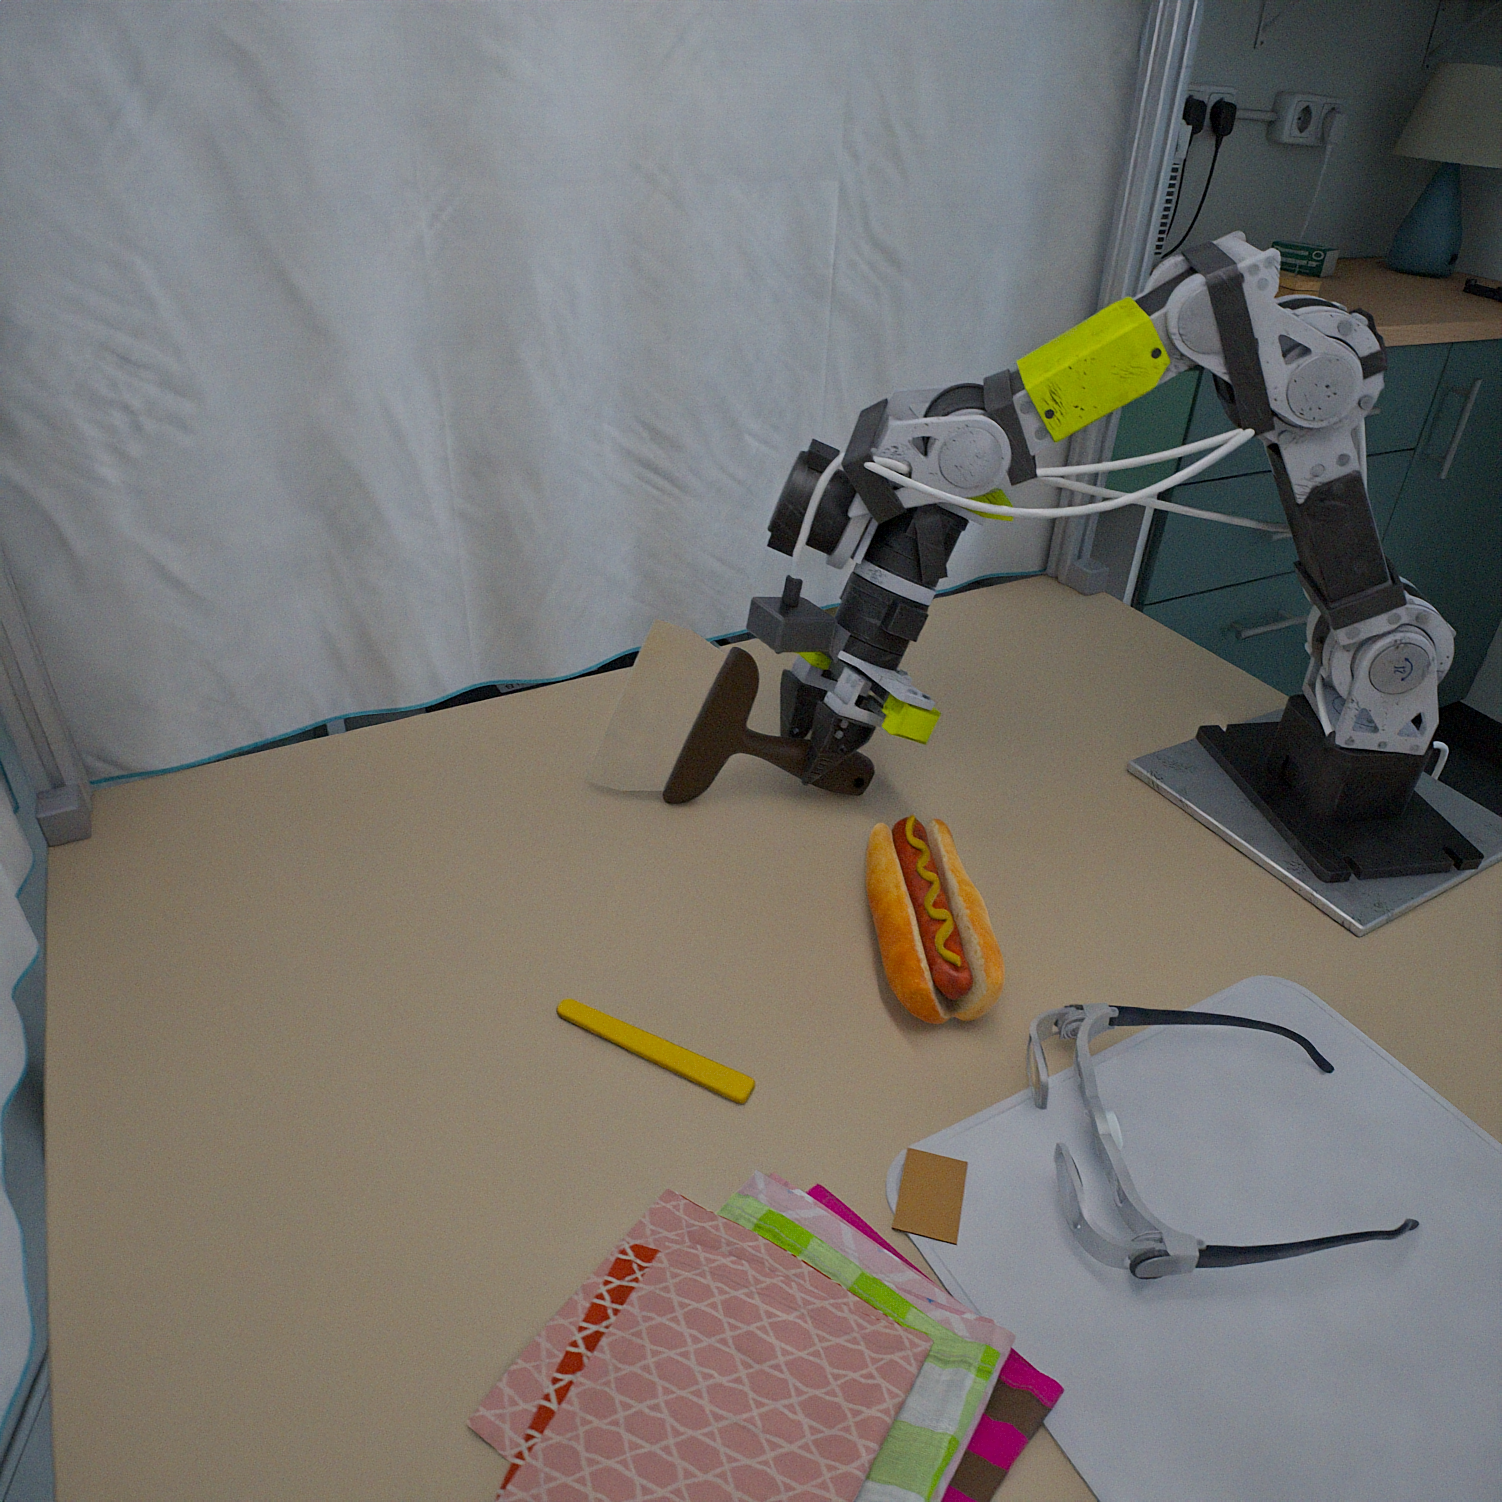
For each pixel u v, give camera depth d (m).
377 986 0.590
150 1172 0.485
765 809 0.741
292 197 0.618
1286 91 1.750
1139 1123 0.528
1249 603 1.625
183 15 0.549
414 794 0.741
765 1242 0.457
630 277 0.751
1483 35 1.820
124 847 0.681
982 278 0.881
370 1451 0.390
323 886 0.658
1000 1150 0.513
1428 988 0.614
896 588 0.679
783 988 0.601
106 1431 0.389
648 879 0.675
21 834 0.649
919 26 0.748
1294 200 1.887
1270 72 1.714
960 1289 0.453
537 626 0.845
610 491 0.830
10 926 0.568
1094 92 0.840
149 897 0.642
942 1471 0.373
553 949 0.620
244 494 0.695
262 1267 0.450
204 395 0.650
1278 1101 0.541
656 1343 0.417
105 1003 0.570
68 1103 0.514
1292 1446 0.399
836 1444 0.383
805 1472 0.375
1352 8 1.719
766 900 0.663
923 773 0.785
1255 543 1.554
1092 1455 0.396
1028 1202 0.490
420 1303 0.441
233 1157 0.495
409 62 0.615
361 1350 0.422
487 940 0.624
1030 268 0.908
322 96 0.596
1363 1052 0.570
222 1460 0.383
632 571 0.882
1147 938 0.645
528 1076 0.543
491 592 0.824
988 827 0.733
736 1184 0.496
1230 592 1.588
